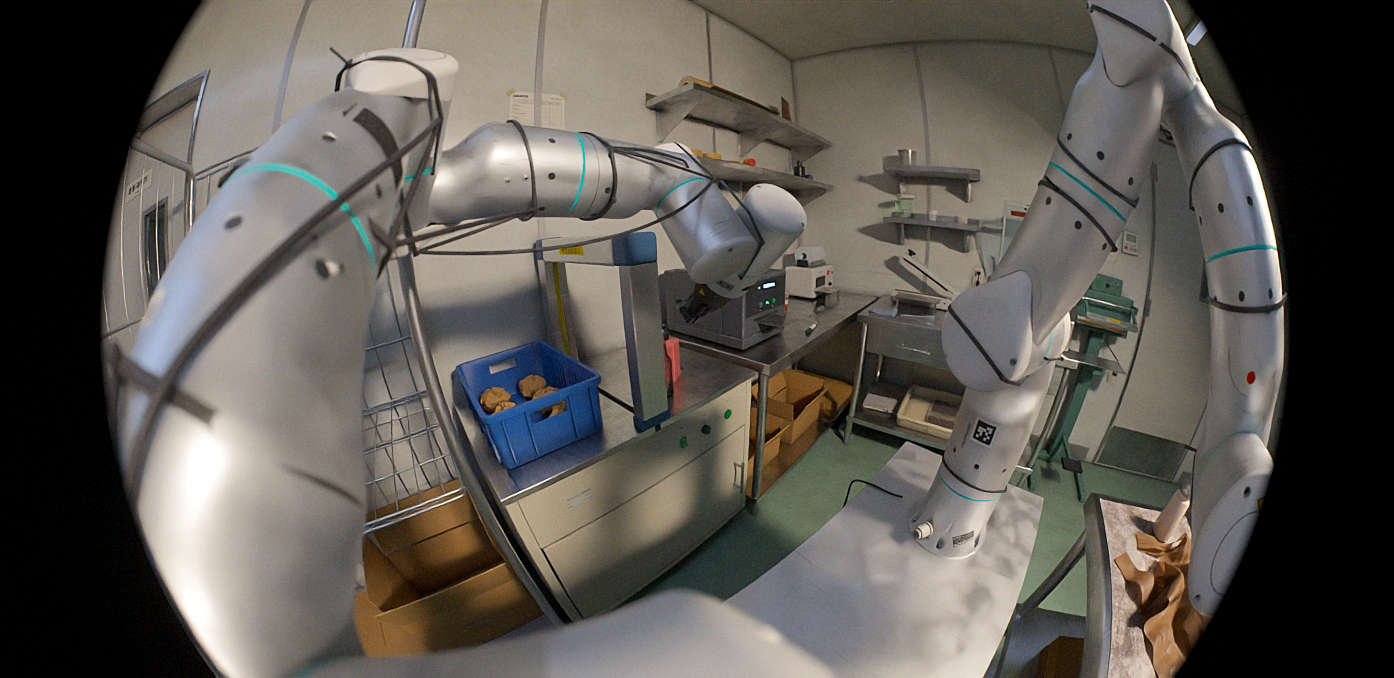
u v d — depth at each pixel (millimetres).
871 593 349
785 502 1459
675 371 1065
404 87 128
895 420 1682
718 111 1345
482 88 784
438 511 790
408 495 826
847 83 1742
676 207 434
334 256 71
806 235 2309
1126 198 110
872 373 2200
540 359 1052
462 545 826
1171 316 565
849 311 1727
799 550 452
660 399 840
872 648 265
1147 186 557
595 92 1075
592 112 1093
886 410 1766
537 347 1039
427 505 771
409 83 130
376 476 739
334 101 81
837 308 1792
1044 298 216
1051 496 1008
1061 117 875
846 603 344
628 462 813
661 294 1532
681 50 1291
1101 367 879
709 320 1321
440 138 202
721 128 1590
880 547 426
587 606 782
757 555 1179
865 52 1569
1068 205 167
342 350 69
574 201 339
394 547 648
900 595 332
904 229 1814
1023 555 304
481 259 947
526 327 1107
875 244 1978
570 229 1156
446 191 239
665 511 955
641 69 1180
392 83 117
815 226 2242
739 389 1108
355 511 55
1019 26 718
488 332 1008
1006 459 314
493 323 1017
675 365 1064
